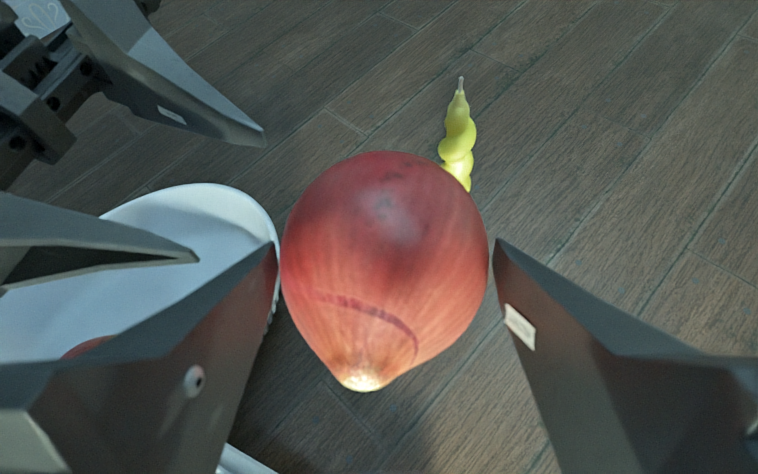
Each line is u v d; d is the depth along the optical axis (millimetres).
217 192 347
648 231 332
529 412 278
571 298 89
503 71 444
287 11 555
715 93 392
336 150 419
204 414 88
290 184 404
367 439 283
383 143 415
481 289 121
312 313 110
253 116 460
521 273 103
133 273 368
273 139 438
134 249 128
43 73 163
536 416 277
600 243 332
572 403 85
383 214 107
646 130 381
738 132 367
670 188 348
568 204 353
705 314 295
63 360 67
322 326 109
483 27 485
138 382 67
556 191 361
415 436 280
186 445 82
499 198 365
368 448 280
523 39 466
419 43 486
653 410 63
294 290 115
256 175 416
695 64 414
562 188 362
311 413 296
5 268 149
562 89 420
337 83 469
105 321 347
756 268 306
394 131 421
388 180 113
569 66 435
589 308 85
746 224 324
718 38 427
